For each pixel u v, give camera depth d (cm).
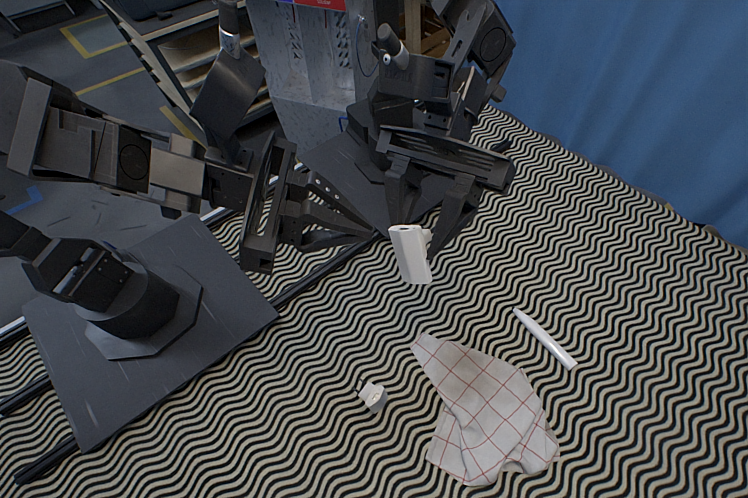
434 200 75.0
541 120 87.3
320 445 53.8
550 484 51.1
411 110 70.2
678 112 65.0
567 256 70.9
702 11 55.0
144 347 57.9
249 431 54.8
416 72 21.5
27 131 22.3
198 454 53.2
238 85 19.5
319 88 143.5
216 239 70.0
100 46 246.5
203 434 54.6
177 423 55.4
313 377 59.0
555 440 53.7
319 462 52.6
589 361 60.1
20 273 153.9
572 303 65.7
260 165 26.4
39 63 236.7
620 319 64.0
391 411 56.2
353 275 68.9
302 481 51.4
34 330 60.5
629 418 55.5
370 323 63.8
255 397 57.4
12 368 59.9
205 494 50.6
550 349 59.7
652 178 77.0
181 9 145.2
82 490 51.0
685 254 71.0
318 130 152.9
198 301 62.4
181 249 68.9
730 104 59.5
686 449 53.3
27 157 22.5
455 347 59.9
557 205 77.7
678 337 62.2
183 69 154.2
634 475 51.6
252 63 20.8
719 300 65.8
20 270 154.7
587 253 71.3
